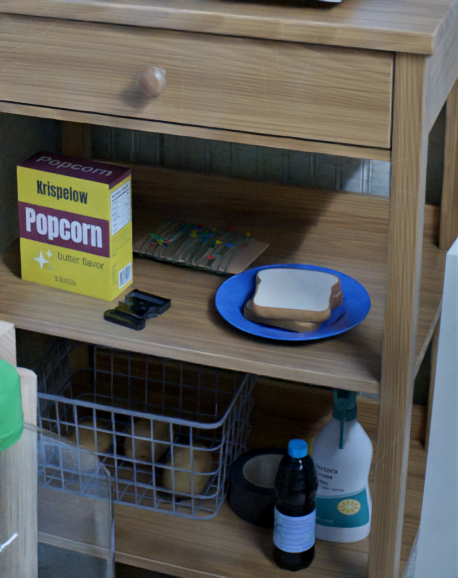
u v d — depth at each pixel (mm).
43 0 1594
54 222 1781
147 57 1567
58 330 1713
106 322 1713
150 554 1754
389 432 1552
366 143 1482
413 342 1526
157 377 2135
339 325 1649
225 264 1823
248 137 1543
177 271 1842
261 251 1858
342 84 1478
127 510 1850
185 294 1778
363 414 2001
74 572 1930
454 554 636
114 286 1768
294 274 1738
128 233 1787
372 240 1907
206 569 1719
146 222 1995
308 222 1966
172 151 2084
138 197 2072
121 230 1768
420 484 1870
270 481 1888
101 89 1601
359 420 2007
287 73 1501
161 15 1536
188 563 1733
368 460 1731
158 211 2031
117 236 1760
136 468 1947
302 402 2039
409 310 1506
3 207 2006
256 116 1528
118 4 1557
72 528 1814
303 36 1473
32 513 740
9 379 479
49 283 1810
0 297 1785
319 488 1753
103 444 1933
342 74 1475
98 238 1751
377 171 1955
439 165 1914
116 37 1577
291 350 1628
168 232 1898
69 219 1768
